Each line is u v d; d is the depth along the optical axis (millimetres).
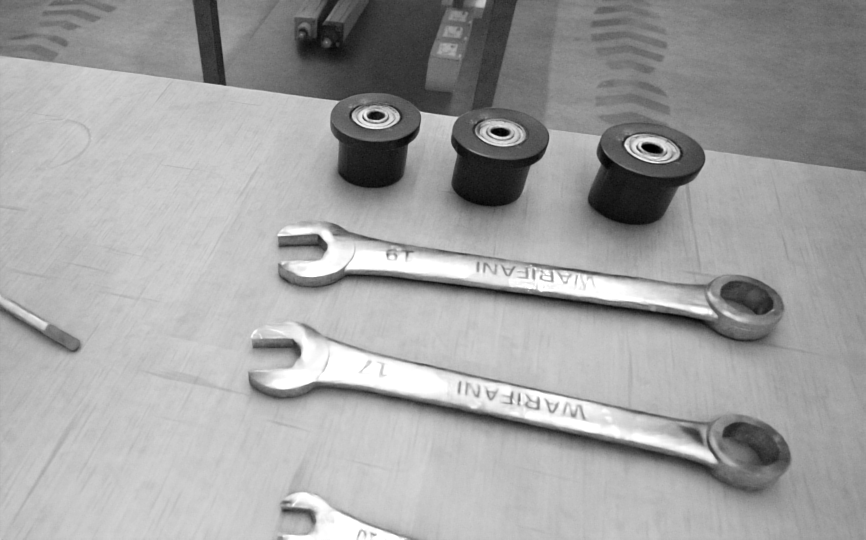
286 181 362
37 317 291
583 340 281
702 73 2153
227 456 248
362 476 241
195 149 385
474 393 255
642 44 2296
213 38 1673
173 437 254
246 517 232
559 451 246
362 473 242
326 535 222
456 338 283
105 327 294
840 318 285
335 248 312
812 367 268
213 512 233
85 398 268
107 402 266
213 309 299
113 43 2417
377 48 1971
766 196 341
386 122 337
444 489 237
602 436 242
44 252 328
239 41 2399
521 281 294
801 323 284
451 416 257
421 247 312
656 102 2044
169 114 411
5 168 377
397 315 293
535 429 252
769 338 279
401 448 248
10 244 333
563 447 247
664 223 329
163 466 246
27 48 2410
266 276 312
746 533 223
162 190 359
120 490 240
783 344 276
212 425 258
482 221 334
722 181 351
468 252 319
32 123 409
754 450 243
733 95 2058
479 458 245
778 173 354
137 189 361
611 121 1980
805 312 288
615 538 223
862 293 294
